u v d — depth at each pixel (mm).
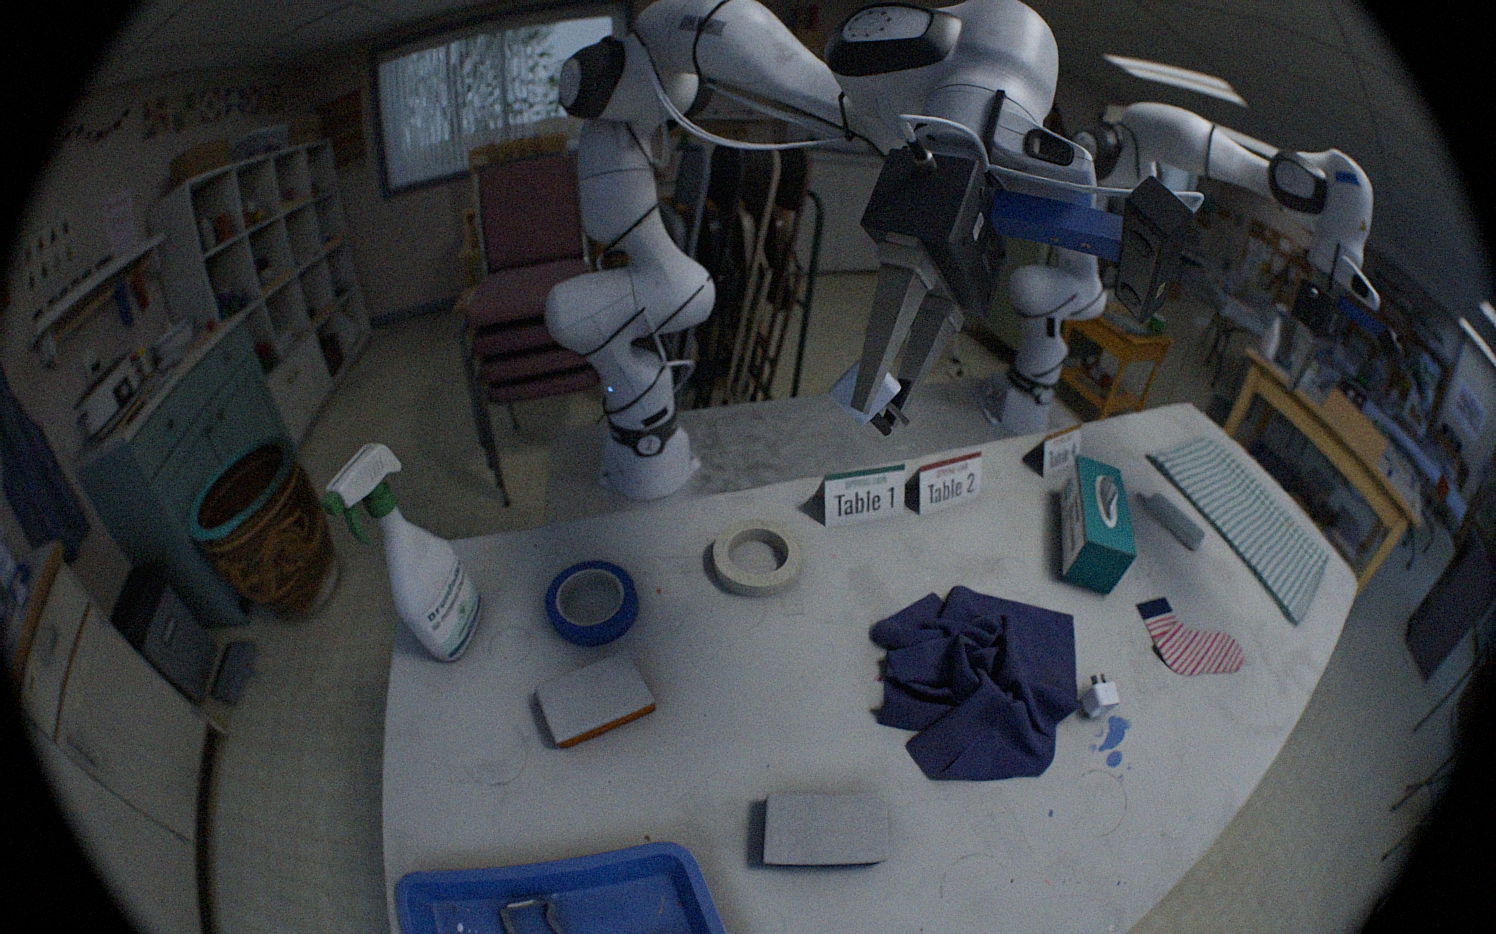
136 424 646
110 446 561
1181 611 540
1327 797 528
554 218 1535
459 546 635
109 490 609
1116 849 311
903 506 705
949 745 430
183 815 415
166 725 525
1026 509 716
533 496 1778
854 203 3402
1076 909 271
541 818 372
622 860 329
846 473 672
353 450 1974
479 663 500
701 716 475
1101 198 699
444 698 458
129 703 398
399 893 254
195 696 811
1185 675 459
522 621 551
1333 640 415
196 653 894
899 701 459
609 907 308
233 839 546
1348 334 2910
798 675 515
